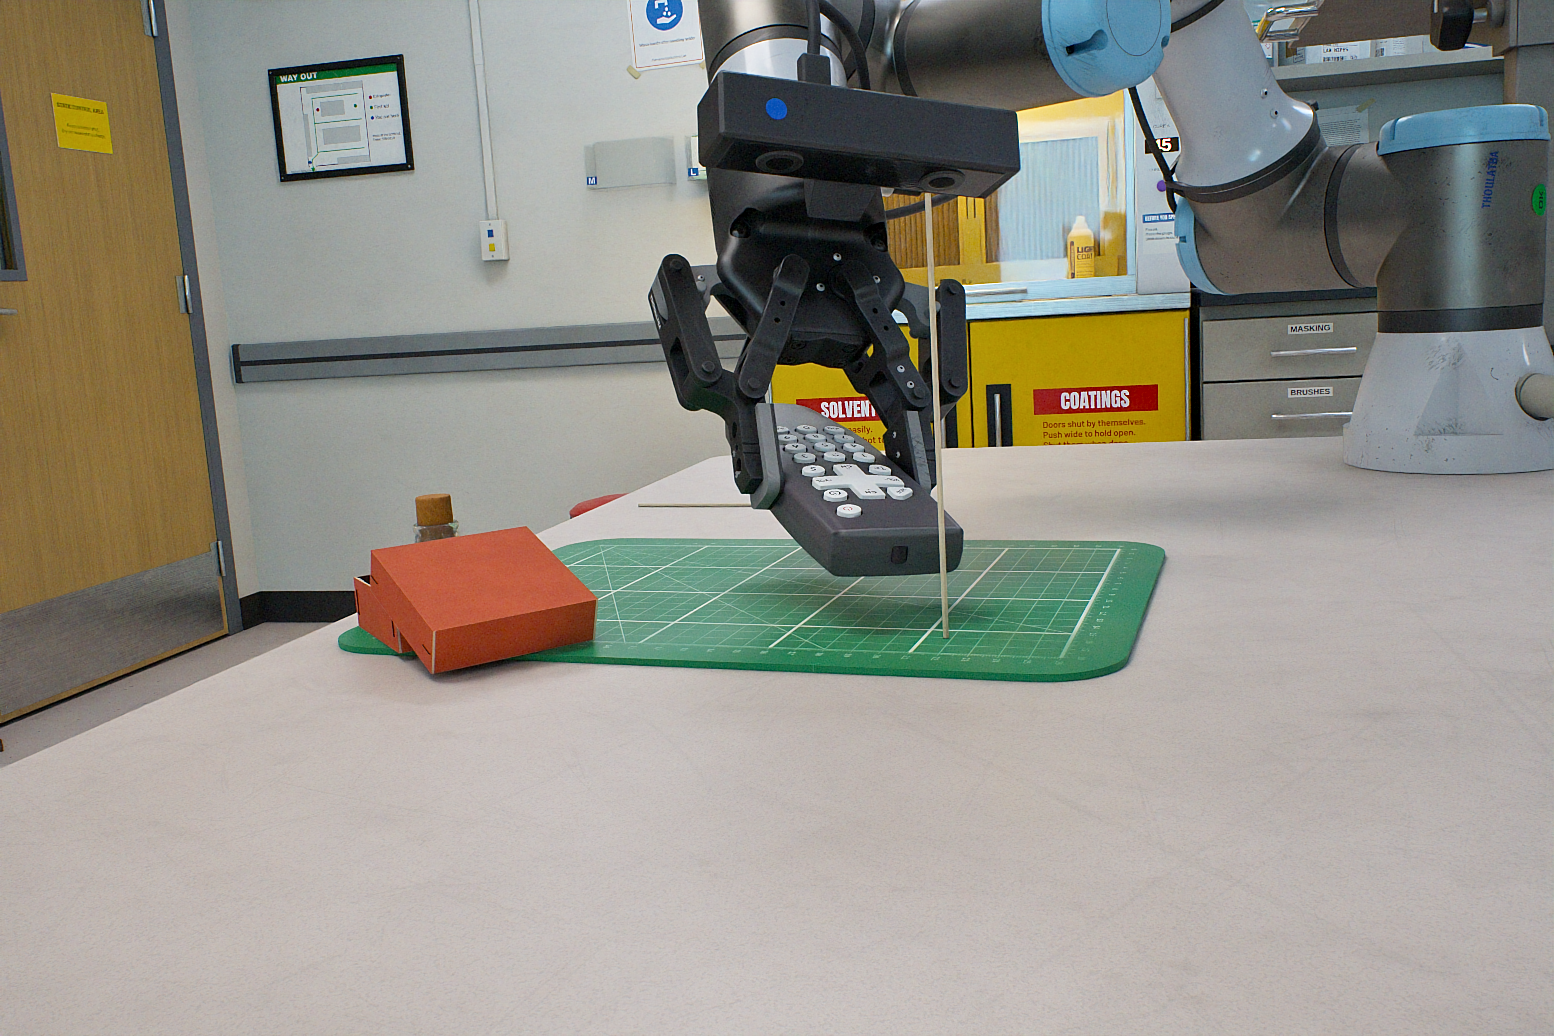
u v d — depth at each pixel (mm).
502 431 4035
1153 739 354
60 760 392
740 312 555
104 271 3679
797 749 363
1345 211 804
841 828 307
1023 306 2955
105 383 3674
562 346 3919
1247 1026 216
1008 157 520
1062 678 410
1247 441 968
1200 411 2948
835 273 558
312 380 4162
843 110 498
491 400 4027
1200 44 788
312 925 273
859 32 628
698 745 371
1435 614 462
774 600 533
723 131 480
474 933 266
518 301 3954
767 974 242
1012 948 247
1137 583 525
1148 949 243
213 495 4103
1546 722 349
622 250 3851
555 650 475
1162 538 626
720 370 519
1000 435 2976
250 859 310
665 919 267
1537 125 750
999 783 329
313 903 284
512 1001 238
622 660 460
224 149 4104
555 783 348
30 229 3430
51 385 3488
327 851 312
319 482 4215
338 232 4057
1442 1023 214
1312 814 299
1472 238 755
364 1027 232
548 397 3981
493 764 365
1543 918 246
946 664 427
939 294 573
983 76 602
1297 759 333
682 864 292
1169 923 252
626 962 250
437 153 3938
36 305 3445
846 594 536
